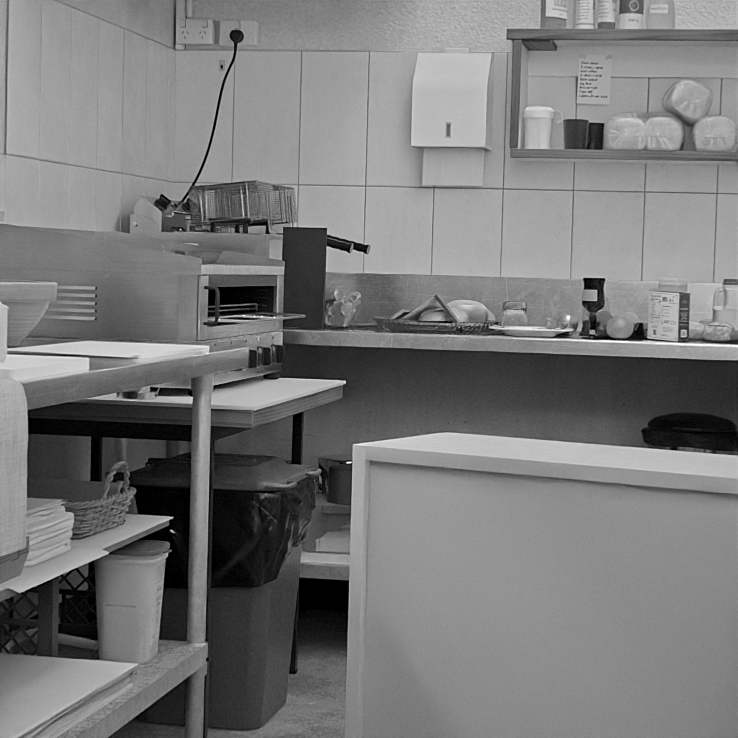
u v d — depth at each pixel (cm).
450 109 544.8
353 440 572.4
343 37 566.9
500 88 557.9
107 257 411.6
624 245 553.2
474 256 561.9
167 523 377.7
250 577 418.4
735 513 293.0
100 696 325.0
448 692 320.8
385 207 566.3
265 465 431.0
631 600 302.6
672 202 549.9
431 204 563.5
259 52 571.4
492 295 557.8
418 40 562.5
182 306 408.9
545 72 553.3
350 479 520.3
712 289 545.5
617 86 551.3
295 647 484.7
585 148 534.7
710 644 295.8
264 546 417.6
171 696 427.3
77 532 342.8
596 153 529.3
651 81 549.3
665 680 300.0
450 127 544.9
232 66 573.2
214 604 422.7
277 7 570.3
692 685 297.6
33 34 457.2
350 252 523.5
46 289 359.5
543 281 554.7
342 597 575.0
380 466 326.4
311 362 573.7
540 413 561.0
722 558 294.3
